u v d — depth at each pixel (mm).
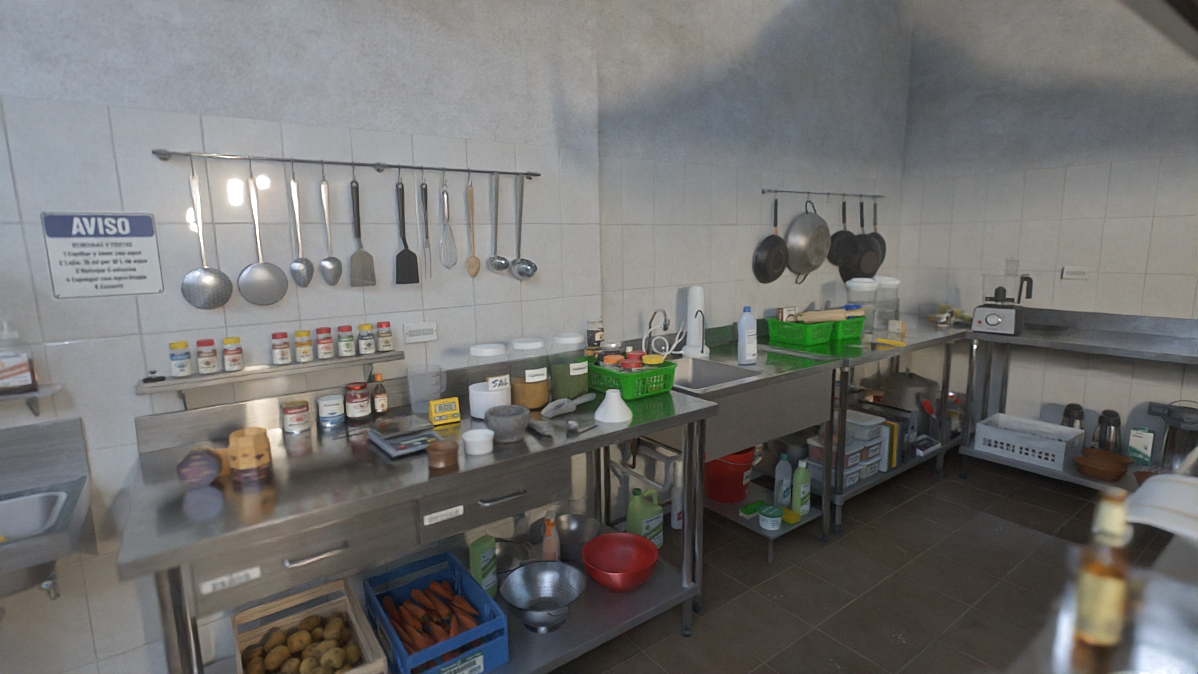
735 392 2211
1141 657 767
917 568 2531
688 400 2011
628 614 1948
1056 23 3326
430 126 2006
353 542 1303
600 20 2480
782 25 3172
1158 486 1264
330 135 1822
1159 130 3029
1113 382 3285
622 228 2678
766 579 2469
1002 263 3666
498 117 2150
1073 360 3423
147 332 1609
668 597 2036
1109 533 748
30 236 1450
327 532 1267
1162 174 3034
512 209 2224
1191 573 951
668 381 2095
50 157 1454
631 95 2623
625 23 2558
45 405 1502
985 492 3260
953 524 2906
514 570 1995
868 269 3756
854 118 3679
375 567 2071
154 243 1591
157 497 1311
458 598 1899
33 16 1411
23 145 1424
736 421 2263
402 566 1976
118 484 1610
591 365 2124
